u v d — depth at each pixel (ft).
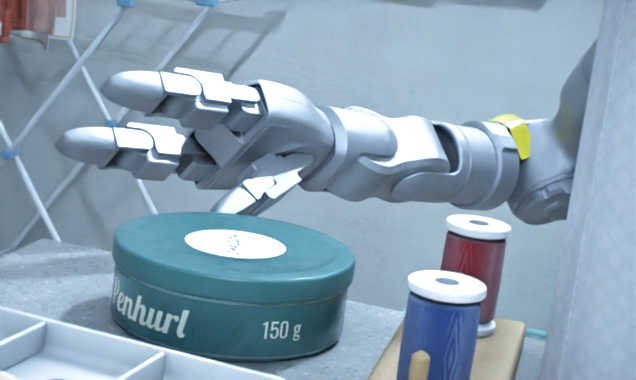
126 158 2.563
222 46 10.006
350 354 2.113
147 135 2.574
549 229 9.508
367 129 2.777
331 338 2.106
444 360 1.719
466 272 2.087
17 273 2.327
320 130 2.671
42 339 1.925
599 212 1.780
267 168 2.589
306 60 9.825
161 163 2.572
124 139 2.527
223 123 2.570
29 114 10.615
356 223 9.946
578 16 9.167
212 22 9.994
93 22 10.293
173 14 10.078
